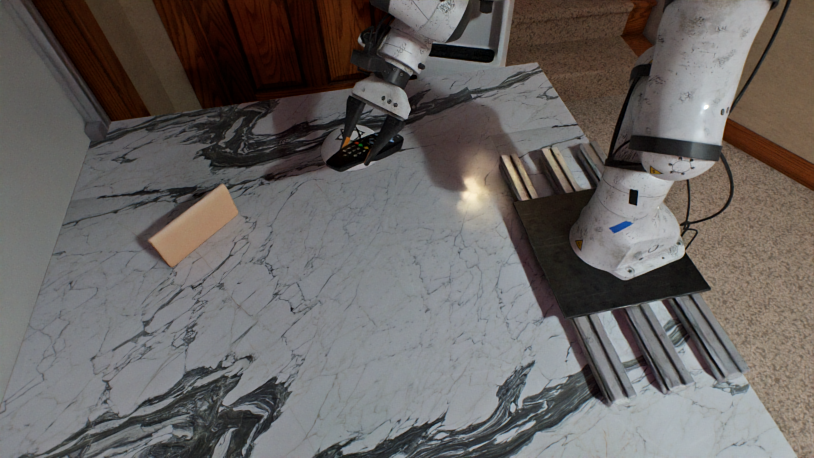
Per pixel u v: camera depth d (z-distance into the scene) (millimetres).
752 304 1696
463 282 959
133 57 1701
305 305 934
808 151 1979
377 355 866
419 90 1370
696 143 595
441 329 895
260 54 1999
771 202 1994
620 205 801
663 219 868
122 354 879
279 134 1262
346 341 884
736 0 519
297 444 773
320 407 809
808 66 1836
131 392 833
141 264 1006
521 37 2417
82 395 832
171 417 805
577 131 1241
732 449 753
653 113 626
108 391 835
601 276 906
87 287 973
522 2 2378
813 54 1805
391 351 870
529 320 903
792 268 1787
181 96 1976
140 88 1722
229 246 1030
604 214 840
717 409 792
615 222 833
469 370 844
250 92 2130
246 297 949
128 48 1673
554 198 1034
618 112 2389
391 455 759
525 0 2390
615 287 890
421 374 841
